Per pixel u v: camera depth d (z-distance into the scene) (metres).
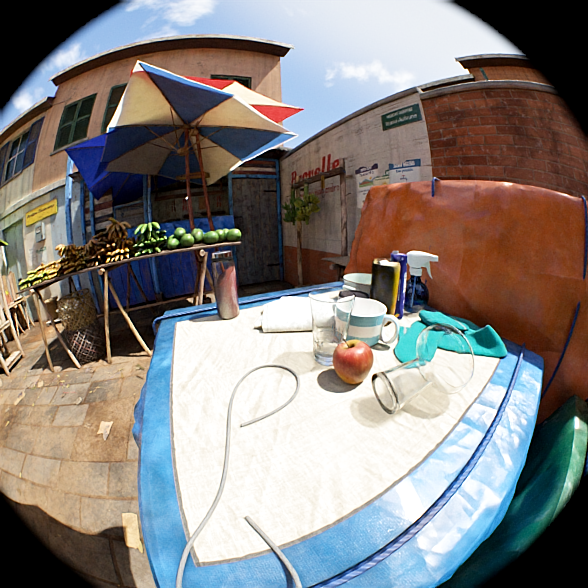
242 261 3.655
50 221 2.035
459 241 0.502
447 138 0.905
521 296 0.328
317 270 2.953
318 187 2.511
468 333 0.369
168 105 1.287
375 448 0.184
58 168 1.739
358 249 0.878
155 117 1.389
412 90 0.898
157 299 3.047
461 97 0.605
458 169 0.944
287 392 0.285
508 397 0.176
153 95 1.018
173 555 0.065
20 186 1.232
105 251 1.319
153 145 1.908
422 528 0.079
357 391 0.276
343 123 1.760
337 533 0.101
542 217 0.223
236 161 2.631
